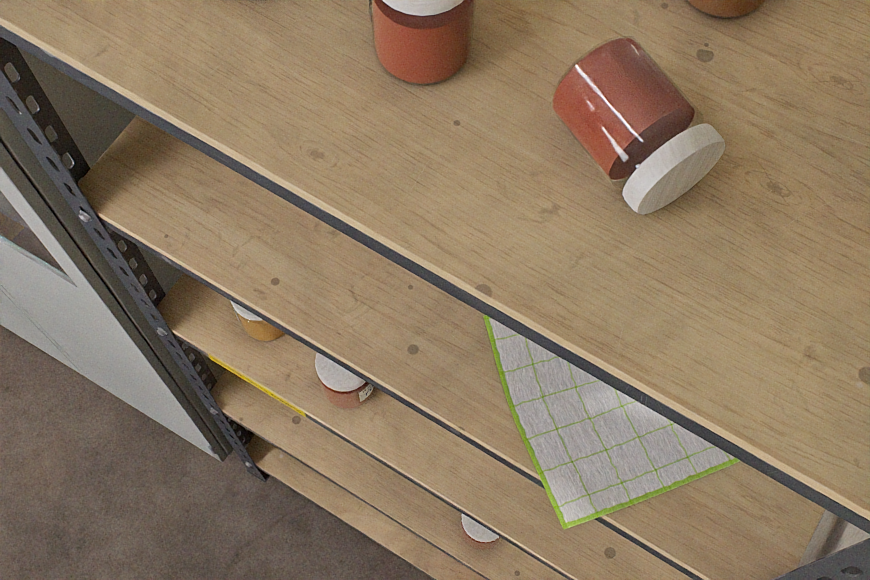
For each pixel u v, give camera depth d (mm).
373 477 1711
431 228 703
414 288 1054
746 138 729
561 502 980
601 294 686
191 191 1092
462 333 1037
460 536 1678
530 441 997
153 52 751
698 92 743
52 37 754
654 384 664
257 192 1092
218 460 2247
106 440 2261
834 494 642
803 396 662
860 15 766
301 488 2086
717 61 752
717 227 704
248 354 1386
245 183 1096
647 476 985
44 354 2331
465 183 715
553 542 1300
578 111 680
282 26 760
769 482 986
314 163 720
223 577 2159
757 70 749
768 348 673
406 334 1036
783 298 686
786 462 647
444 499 1333
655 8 768
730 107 738
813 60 752
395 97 739
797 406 660
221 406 1753
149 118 761
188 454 2251
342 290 1053
